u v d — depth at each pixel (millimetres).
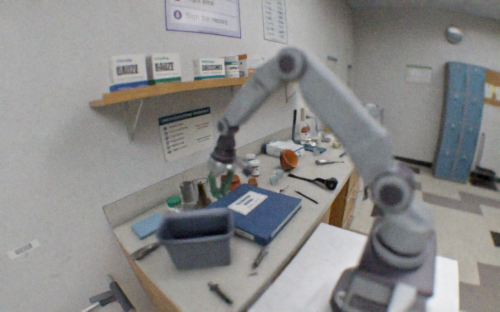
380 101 3242
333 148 1487
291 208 778
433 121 2745
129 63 553
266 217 738
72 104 571
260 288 515
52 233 557
